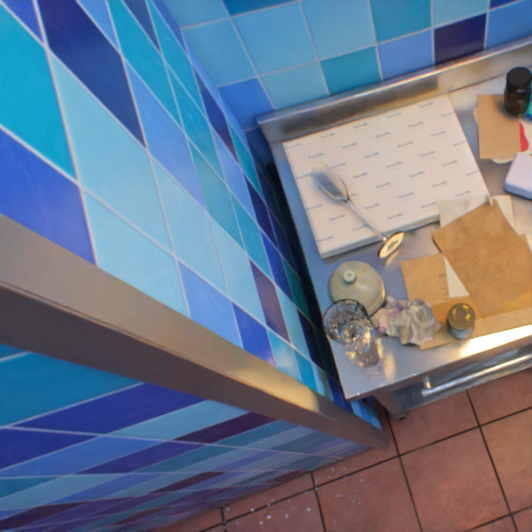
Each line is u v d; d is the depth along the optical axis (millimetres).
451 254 933
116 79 461
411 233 955
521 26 983
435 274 925
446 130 985
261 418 673
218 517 1644
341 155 970
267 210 934
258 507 1651
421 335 889
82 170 346
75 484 655
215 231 577
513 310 905
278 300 768
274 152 1003
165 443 619
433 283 920
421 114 995
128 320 327
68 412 417
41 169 304
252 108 941
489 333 893
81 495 728
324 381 918
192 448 697
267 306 689
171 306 399
